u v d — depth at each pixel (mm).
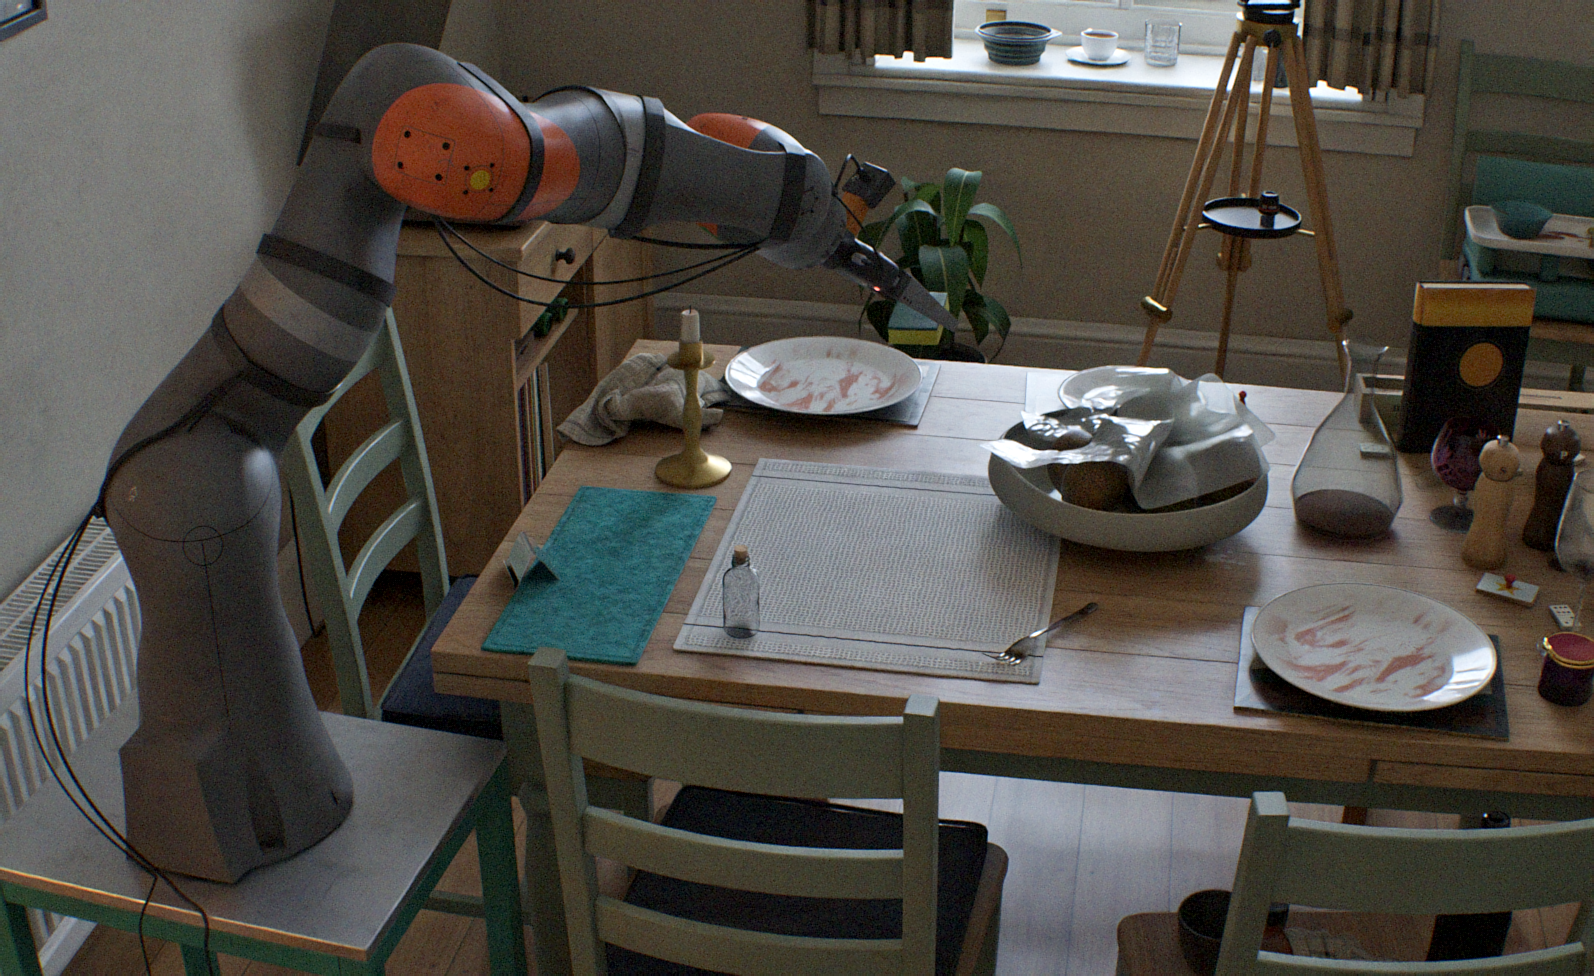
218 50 3056
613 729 1784
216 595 1800
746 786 1768
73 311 2687
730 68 4403
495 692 2118
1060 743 2035
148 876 1904
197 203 3044
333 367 1810
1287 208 3986
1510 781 1973
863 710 2054
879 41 4218
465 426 3497
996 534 2362
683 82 4434
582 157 1838
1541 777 1965
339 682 2482
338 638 2452
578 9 4395
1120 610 2208
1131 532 2242
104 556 2617
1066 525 2264
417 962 2789
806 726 1732
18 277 2529
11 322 2522
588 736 1801
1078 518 2257
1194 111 4264
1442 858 1585
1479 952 1910
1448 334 2515
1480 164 4012
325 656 3544
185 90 2959
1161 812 3155
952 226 4062
